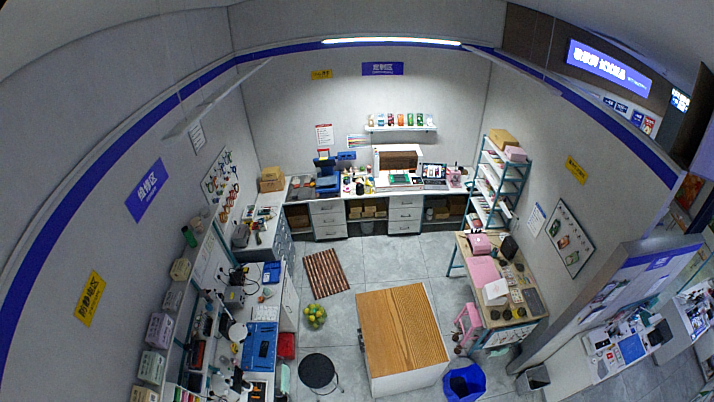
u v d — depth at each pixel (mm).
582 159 1650
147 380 1014
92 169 793
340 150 3507
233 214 2671
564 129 1785
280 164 3545
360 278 3495
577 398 2299
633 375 2311
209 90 1948
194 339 1547
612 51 2213
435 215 3876
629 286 1435
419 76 2824
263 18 2074
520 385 2409
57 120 489
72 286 672
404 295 2412
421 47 2547
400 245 3855
